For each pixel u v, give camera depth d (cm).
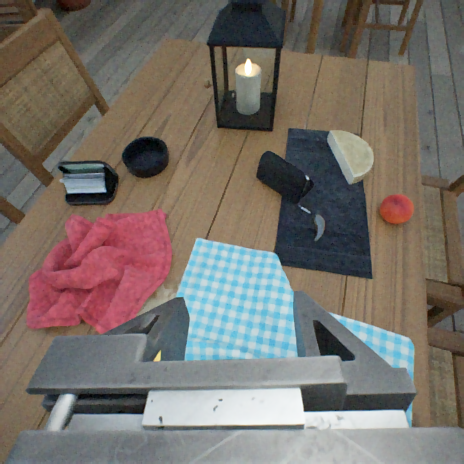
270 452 6.2
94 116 199.5
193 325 48.3
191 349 45.1
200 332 47.6
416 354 44.5
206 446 6.4
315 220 54.2
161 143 67.8
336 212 58.4
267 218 59.0
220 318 48.7
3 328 49.7
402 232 55.8
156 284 51.3
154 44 247.5
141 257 53.5
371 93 78.6
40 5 303.5
